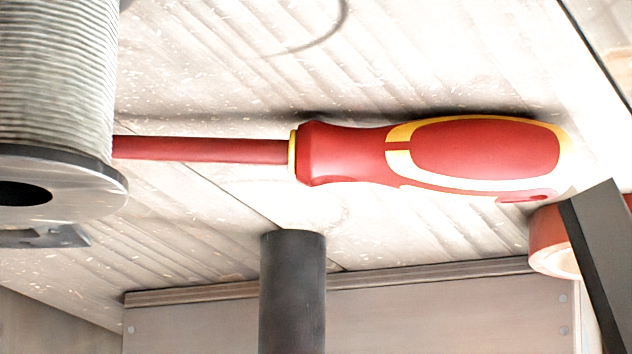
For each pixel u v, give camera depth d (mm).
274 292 762
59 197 480
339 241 790
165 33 544
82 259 828
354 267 838
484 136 600
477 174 599
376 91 594
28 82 458
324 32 542
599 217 171
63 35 467
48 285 882
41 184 468
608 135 637
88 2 476
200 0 518
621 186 700
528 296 803
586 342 807
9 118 454
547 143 600
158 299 883
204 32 543
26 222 506
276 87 591
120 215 750
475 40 547
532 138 600
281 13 527
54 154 449
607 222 169
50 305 971
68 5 470
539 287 802
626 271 159
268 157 613
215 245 800
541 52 556
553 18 528
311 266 766
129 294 891
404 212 742
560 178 602
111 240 793
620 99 605
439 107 609
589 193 176
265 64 570
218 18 532
